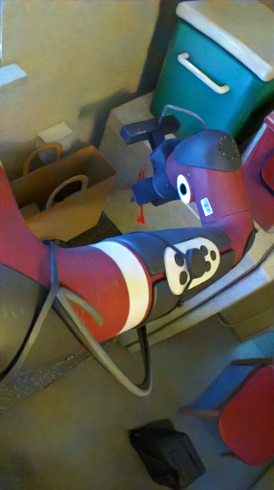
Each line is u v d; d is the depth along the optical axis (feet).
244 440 3.523
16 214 0.856
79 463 4.440
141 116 2.965
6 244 0.752
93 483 4.230
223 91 2.129
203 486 4.199
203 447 4.693
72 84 2.648
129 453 4.609
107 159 3.375
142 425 4.928
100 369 5.452
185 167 1.704
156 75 3.361
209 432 4.870
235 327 5.989
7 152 2.793
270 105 2.564
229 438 3.572
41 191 3.119
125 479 4.306
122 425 4.908
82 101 2.918
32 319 0.688
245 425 3.652
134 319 0.933
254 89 2.001
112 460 4.515
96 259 0.910
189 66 2.217
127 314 0.896
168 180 1.914
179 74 2.475
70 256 0.881
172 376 5.480
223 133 1.592
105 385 5.299
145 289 0.942
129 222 3.587
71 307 0.713
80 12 2.073
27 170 2.712
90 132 3.421
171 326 3.883
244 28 2.058
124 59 2.807
